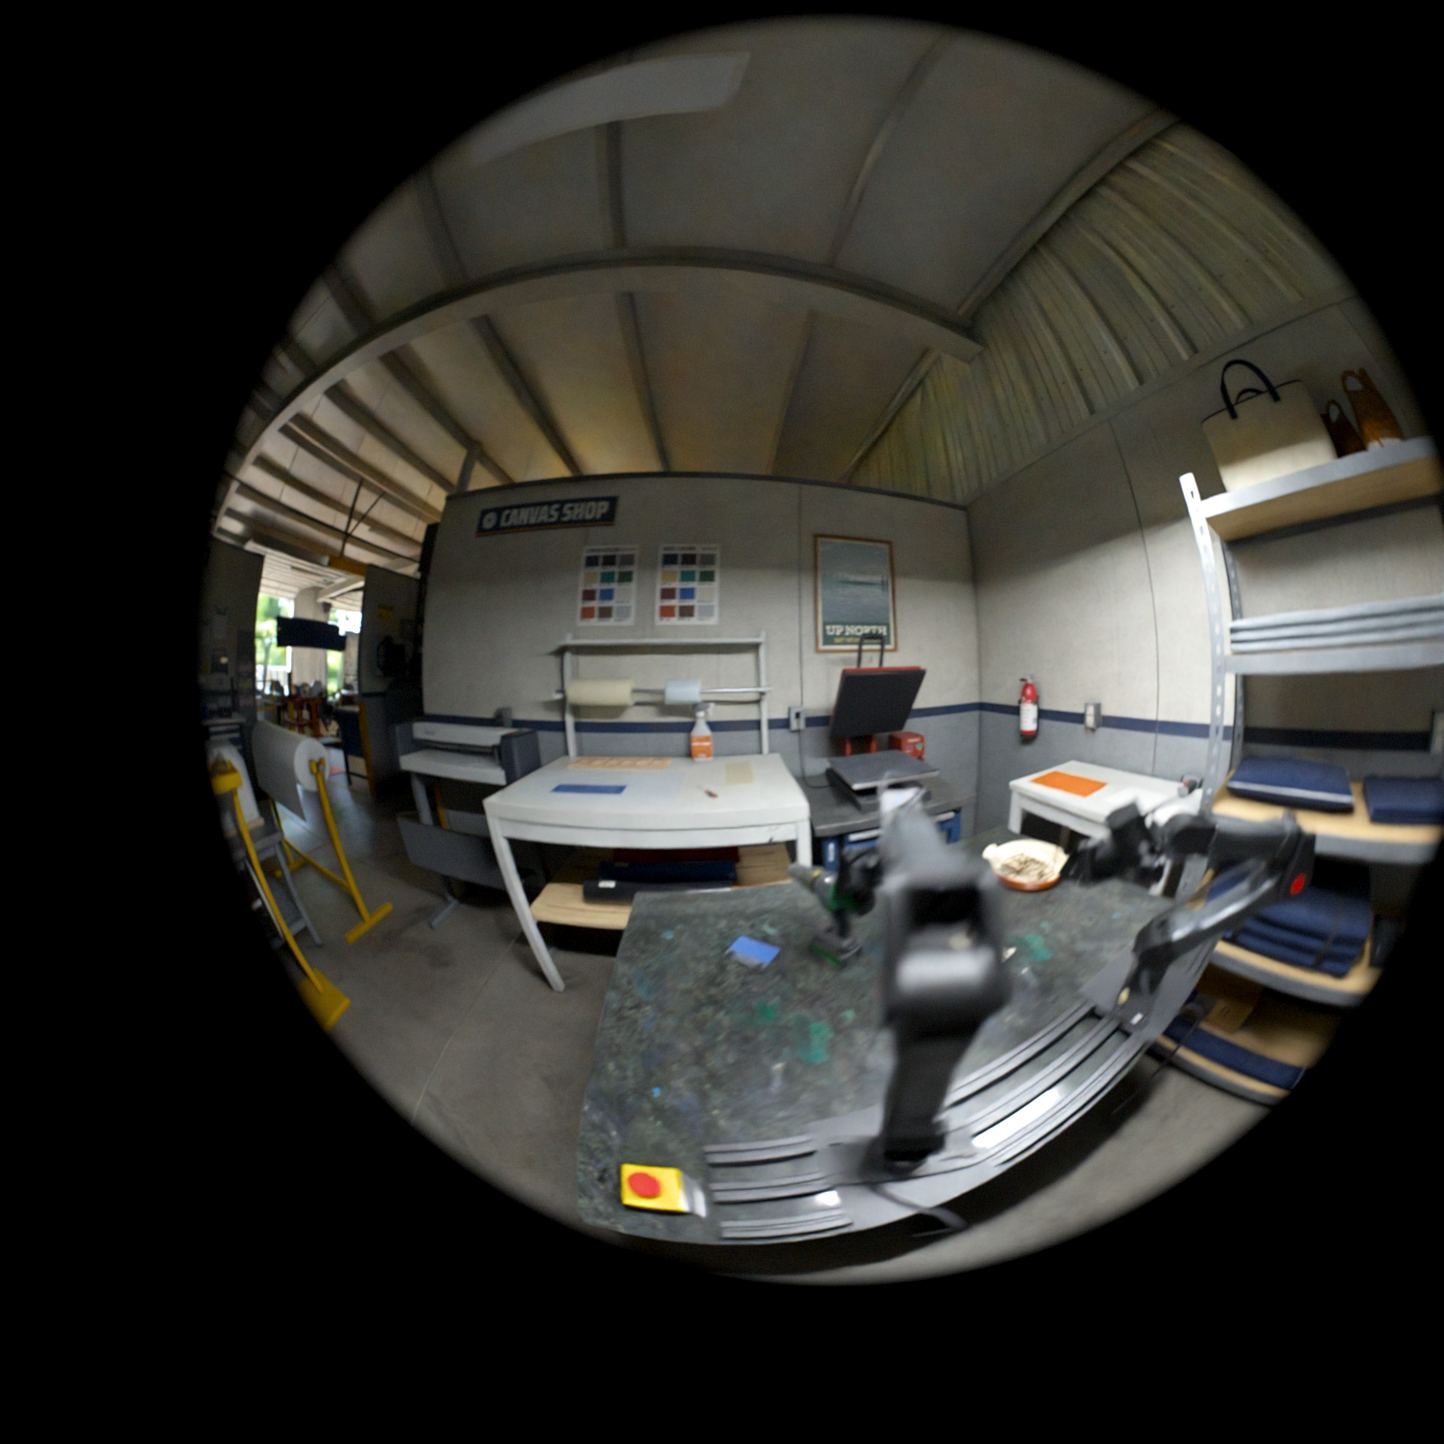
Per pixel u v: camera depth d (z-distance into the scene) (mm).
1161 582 946
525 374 1904
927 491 2575
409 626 2006
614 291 1137
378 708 1511
